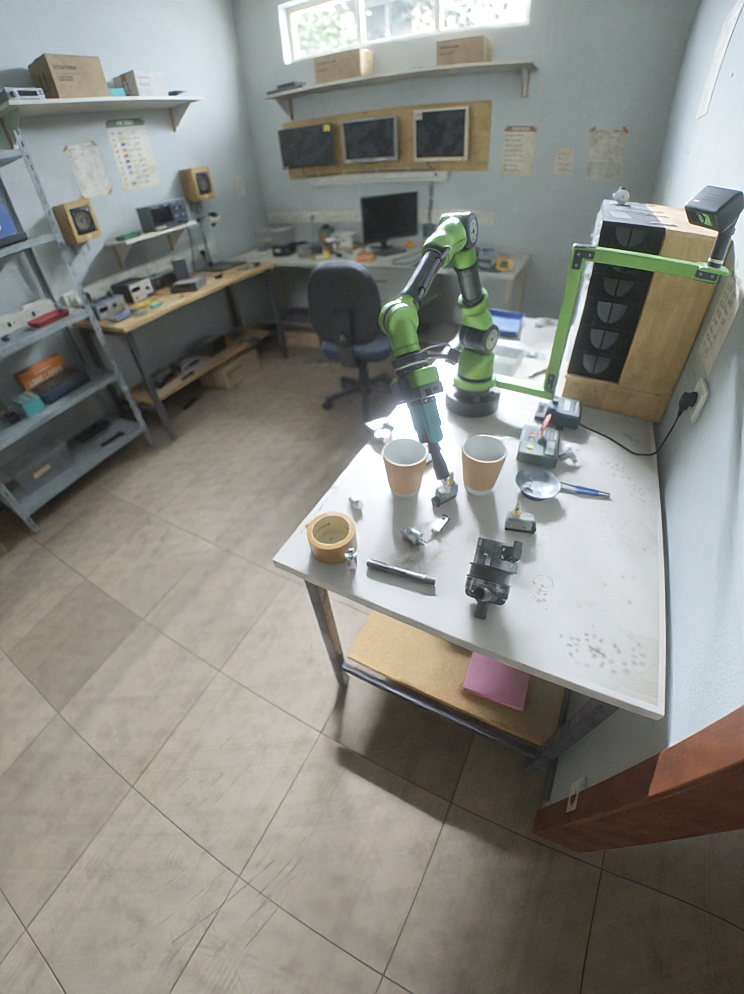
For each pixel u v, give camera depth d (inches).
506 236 104.08
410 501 35.58
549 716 40.39
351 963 30.29
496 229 104.10
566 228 95.76
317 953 30.98
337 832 39.26
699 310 33.59
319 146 104.63
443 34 78.80
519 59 76.13
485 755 44.18
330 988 28.85
